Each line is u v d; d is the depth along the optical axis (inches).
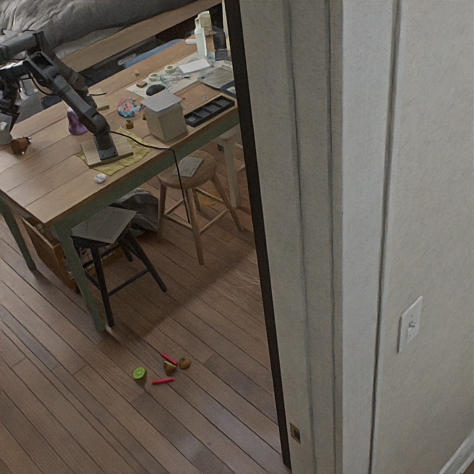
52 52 104.52
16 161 105.74
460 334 61.75
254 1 28.74
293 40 28.29
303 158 32.41
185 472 92.23
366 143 31.61
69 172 101.59
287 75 29.27
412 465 70.84
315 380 45.43
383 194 35.35
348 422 47.41
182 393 102.46
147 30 184.94
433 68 34.78
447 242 48.12
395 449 62.89
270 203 36.99
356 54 27.70
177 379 104.62
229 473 91.38
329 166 31.49
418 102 35.23
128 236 110.43
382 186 34.85
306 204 34.42
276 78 29.87
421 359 56.19
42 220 93.00
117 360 108.95
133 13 177.07
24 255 125.33
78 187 98.22
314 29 27.01
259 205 57.80
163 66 125.91
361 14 26.71
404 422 61.01
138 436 97.49
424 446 71.02
